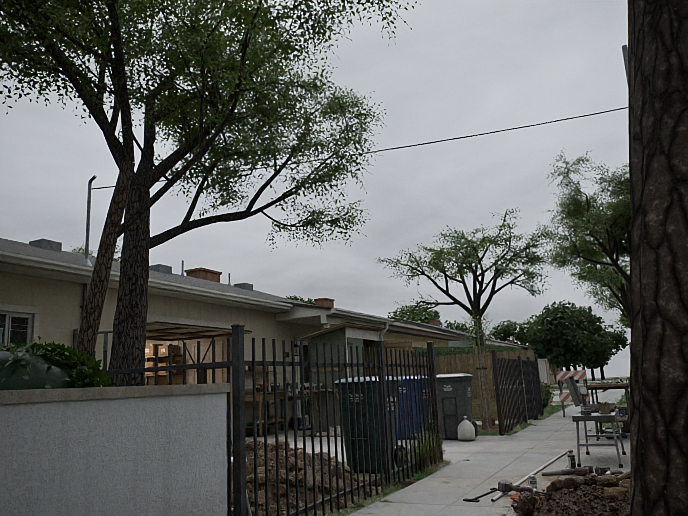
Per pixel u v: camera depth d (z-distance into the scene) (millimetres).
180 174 4989
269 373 13148
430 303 17043
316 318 13636
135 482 2707
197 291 10541
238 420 3535
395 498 4838
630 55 941
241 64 4584
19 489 2214
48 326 8382
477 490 5008
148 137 6315
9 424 2215
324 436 11027
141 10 4624
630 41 947
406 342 12863
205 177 6547
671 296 752
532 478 4943
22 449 2246
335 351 11656
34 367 3044
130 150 4805
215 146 7404
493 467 6242
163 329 10639
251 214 6560
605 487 3579
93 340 4612
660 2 859
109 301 9418
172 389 2979
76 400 2488
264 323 13244
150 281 9512
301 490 4663
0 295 7810
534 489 4626
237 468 3482
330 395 11547
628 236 11211
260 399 11781
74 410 2472
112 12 4474
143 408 2810
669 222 778
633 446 768
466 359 14501
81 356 3261
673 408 721
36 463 2289
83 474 2469
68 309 8716
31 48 3894
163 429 2906
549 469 5928
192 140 6324
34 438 2296
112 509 2574
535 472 5675
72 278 8566
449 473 5989
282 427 13159
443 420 9376
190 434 3071
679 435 710
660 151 813
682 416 712
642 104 869
